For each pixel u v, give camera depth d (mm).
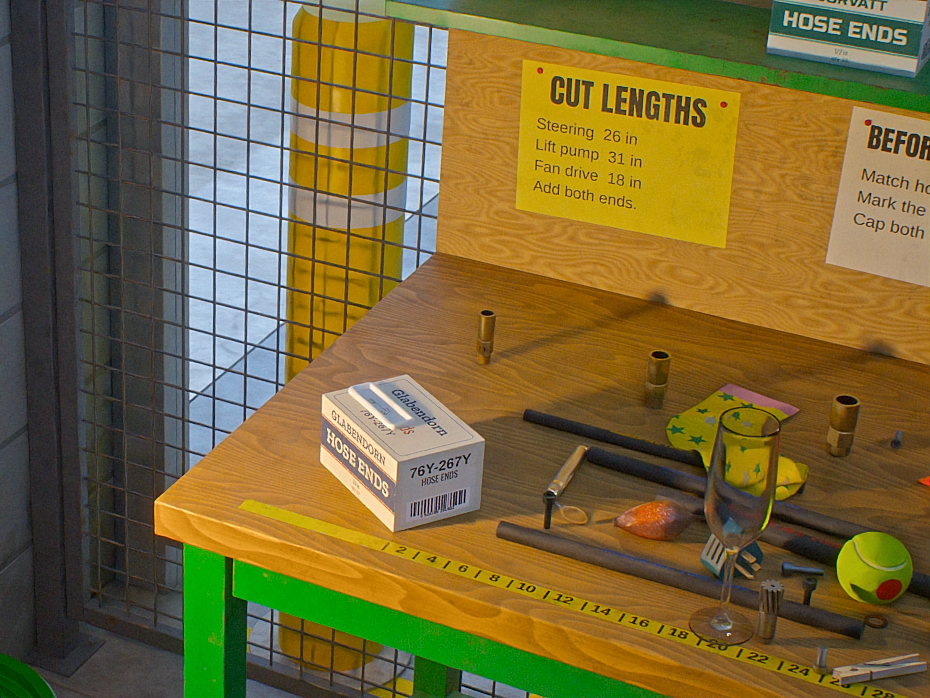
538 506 2069
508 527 2005
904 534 2026
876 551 1886
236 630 2145
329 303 2941
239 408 4001
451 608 1941
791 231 2355
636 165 2417
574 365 2335
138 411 3301
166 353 2940
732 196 2374
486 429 2205
